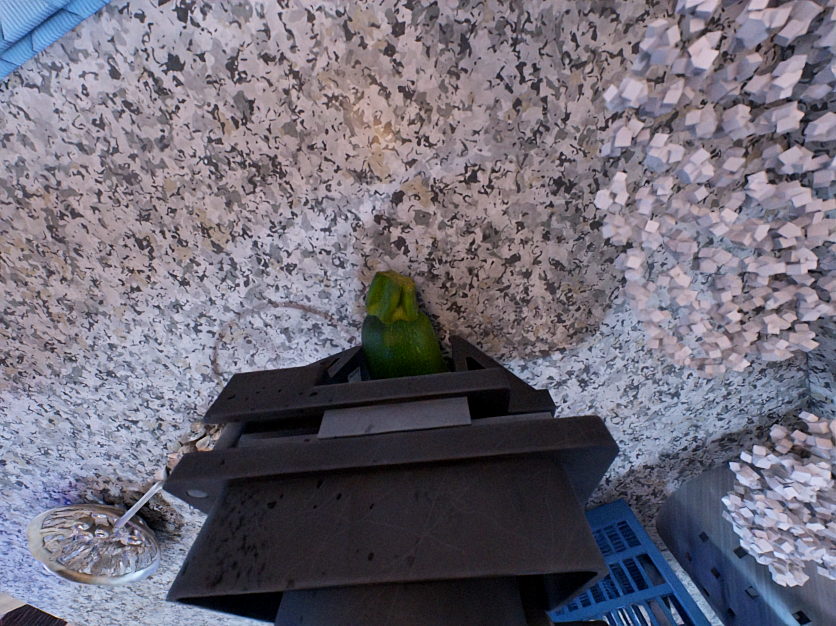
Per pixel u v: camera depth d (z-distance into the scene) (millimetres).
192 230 123
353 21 97
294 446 65
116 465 176
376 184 116
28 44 97
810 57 53
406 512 54
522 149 112
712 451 177
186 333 142
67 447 170
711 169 56
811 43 93
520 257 129
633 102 51
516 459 59
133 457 174
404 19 97
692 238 126
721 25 98
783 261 66
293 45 99
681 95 52
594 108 107
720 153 113
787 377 155
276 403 76
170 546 209
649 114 55
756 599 142
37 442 168
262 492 61
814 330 139
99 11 95
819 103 98
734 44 52
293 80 103
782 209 122
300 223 122
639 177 116
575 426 60
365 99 105
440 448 60
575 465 62
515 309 138
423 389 73
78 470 178
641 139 54
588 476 66
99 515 183
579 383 156
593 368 152
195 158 112
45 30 96
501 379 73
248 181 116
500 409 77
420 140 111
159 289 133
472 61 101
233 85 103
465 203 120
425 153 112
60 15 94
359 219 122
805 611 128
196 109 106
